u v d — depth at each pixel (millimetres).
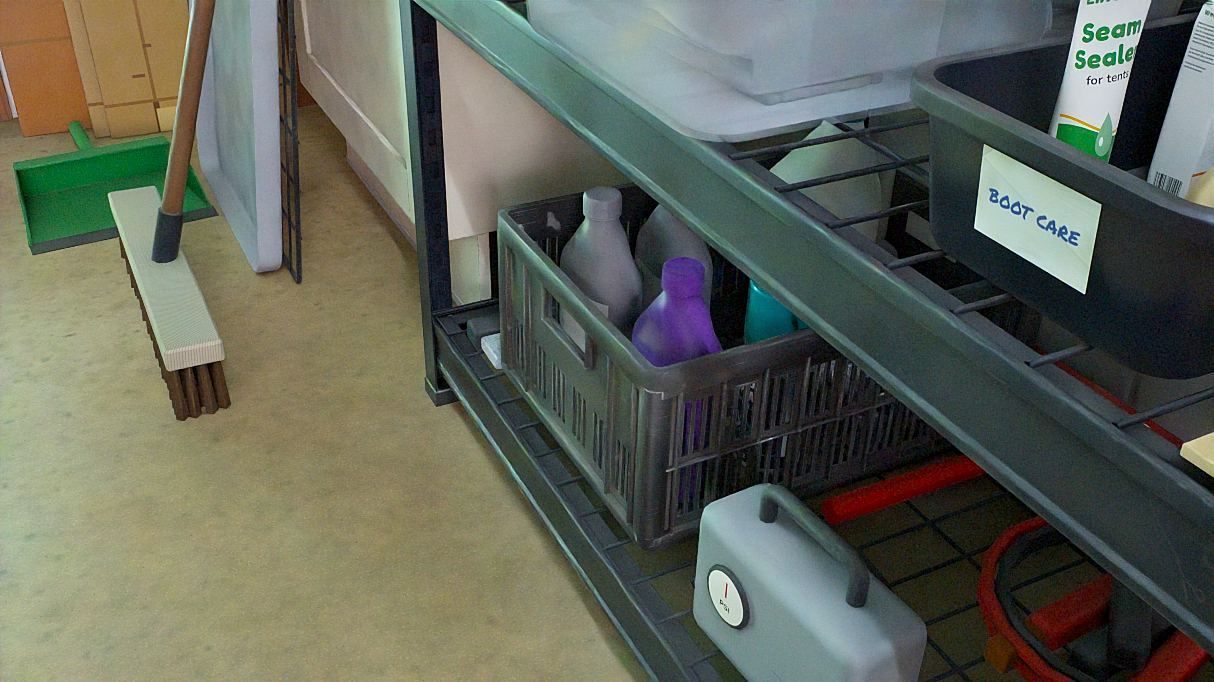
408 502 1273
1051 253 524
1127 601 923
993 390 537
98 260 1709
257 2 1472
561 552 1212
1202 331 483
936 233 596
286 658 1085
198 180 1869
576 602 1153
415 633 1114
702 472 1061
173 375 1353
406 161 1467
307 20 1807
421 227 1306
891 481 1099
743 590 874
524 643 1106
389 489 1291
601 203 1103
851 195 1170
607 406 1019
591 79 835
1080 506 505
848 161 1166
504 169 1457
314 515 1252
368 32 1517
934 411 577
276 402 1423
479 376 1279
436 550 1210
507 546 1218
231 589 1157
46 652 1085
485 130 1418
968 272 1199
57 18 2017
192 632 1109
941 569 1206
